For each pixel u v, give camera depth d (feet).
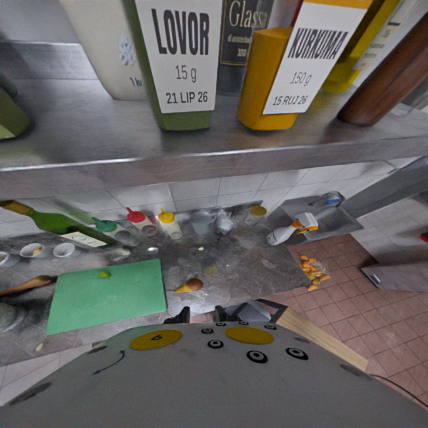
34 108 0.440
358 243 5.365
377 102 0.444
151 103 0.364
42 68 0.555
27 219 1.382
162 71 0.276
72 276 1.497
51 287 1.475
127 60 0.418
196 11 0.226
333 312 4.073
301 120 0.507
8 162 0.303
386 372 3.448
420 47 0.349
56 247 1.578
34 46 0.507
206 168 0.416
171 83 0.296
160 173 0.397
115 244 1.766
